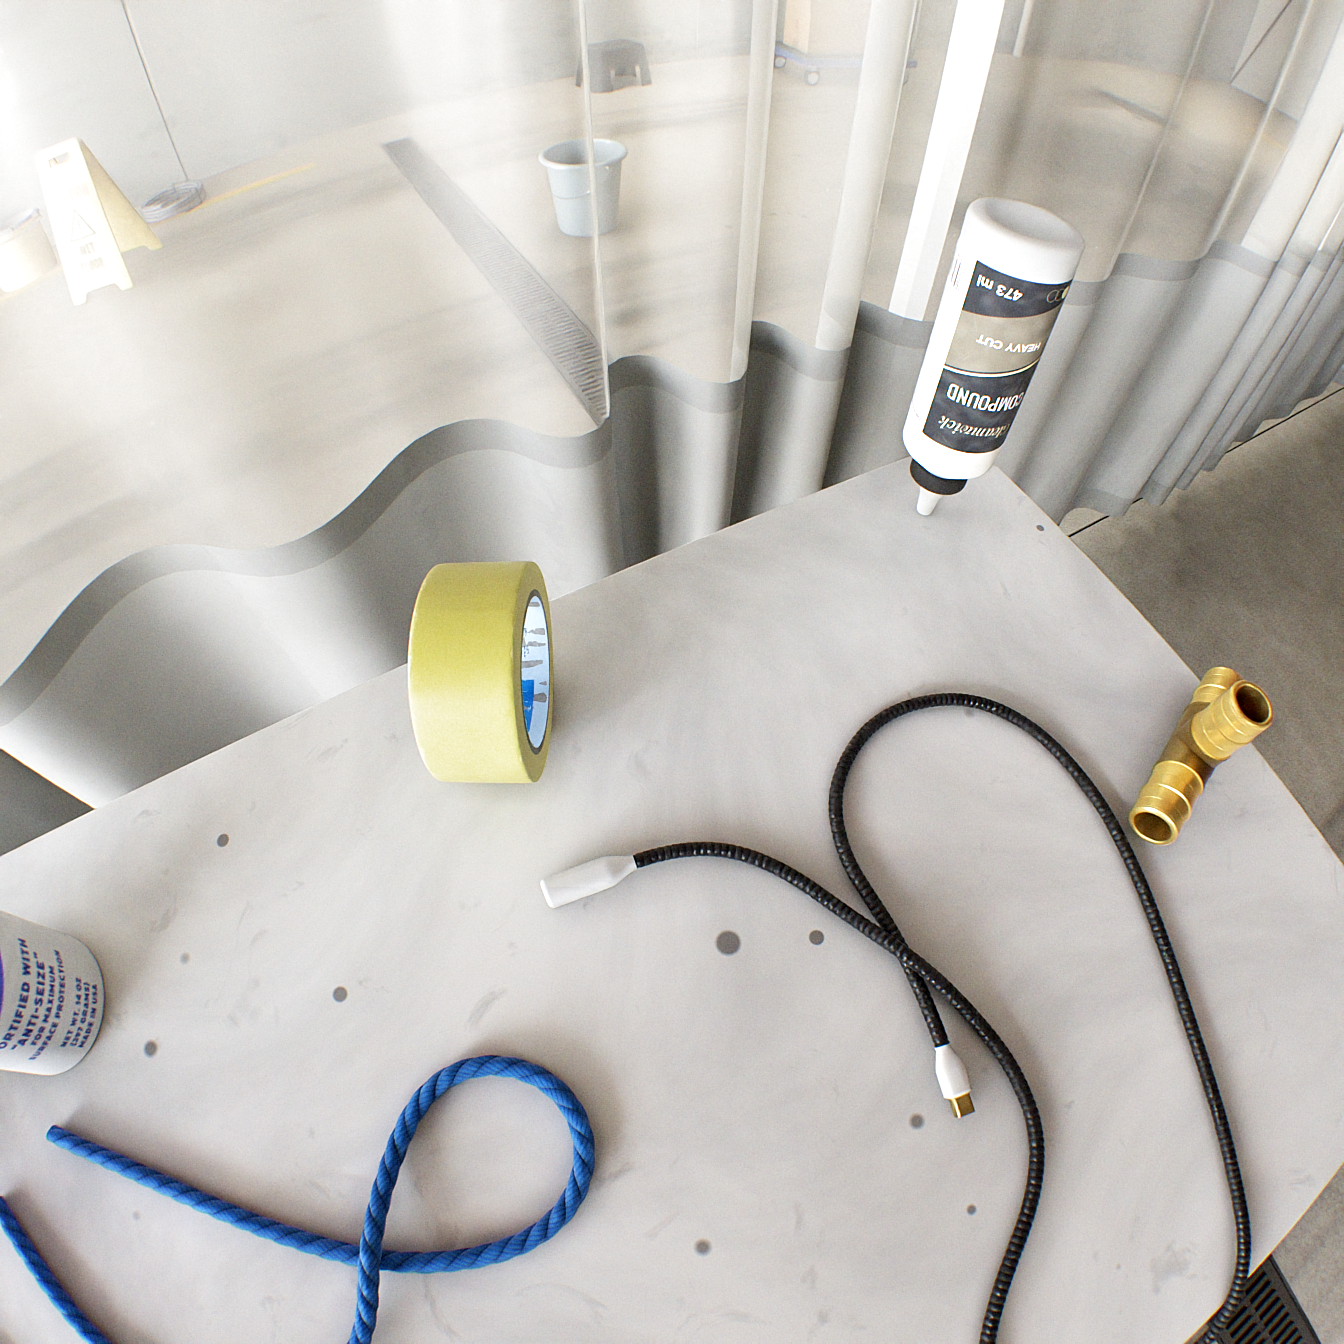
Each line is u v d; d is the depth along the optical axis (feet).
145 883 1.141
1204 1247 0.795
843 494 1.635
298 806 1.232
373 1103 0.970
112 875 1.144
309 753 1.290
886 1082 0.992
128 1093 0.939
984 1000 1.052
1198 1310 0.738
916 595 1.481
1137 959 1.069
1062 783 1.251
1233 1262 0.771
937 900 1.144
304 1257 0.832
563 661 1.397
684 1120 0.970
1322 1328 2.022
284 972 1.073
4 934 0.838
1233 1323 2.168
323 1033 1.024
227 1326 0.754
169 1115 0.928
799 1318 0.806
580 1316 0.811
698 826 1.221
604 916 1.139
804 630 1.433
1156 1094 0.945
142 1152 0.889
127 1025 1.001
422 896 1.152
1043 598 1.479
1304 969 1.027
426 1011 1.051
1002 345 1.102
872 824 1.219
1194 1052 0.962
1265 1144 0.871
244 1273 0.806
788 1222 0.885
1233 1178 0.833
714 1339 0.792
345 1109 0.962
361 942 1.106
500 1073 0.981
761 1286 0.834
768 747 1.299
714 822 1.225
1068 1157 0.907
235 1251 0.823
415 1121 0.936
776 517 1.595
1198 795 1.130
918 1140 0.941
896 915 1.133
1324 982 1.008
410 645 0.995
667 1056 1.021
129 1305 0.744
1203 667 4.211
